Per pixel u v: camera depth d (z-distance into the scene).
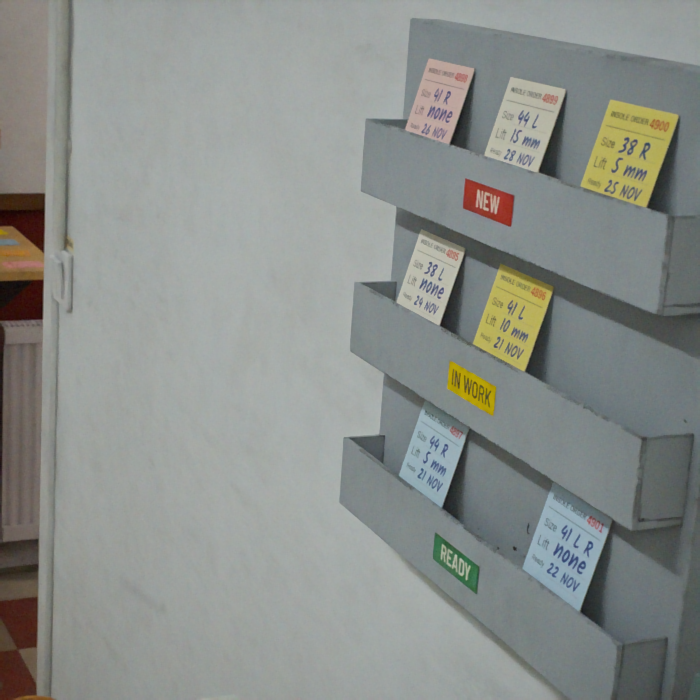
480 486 1.230
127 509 2.202
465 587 1.180
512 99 1.149
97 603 2.368
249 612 1.785
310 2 1.551
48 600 2.616
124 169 2.139
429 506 1.226
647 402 1.025
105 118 2.209
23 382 4.258
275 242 1.663
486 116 1.195
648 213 0.949
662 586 1.019
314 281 1.575
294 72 1.596
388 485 1.291
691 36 1.011
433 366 1.209
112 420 2.249
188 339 1.932
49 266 2.484
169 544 2.038
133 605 2.198
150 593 2.123
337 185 1.514
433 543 1.223
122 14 2.114
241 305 1.762
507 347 1.151
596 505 1.015
